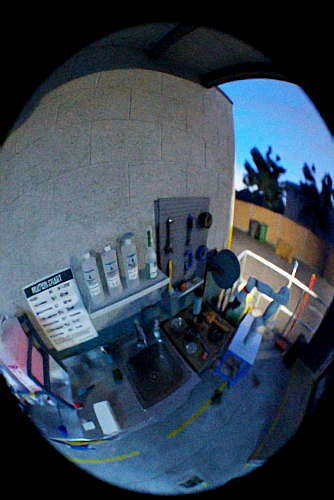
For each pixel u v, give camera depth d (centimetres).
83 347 73.8
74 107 26.2
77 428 29.0
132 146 57.1
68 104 22.5
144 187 70.8
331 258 242.6
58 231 47.1
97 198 56.5
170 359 98.0
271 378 103.0
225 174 112.7
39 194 33.3
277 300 64.1
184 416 96.2
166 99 53.4
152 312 108.6
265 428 41.6
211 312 124.5
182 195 89.4
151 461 40.6
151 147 63.6
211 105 72.6
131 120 49.9
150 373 97.1
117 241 71.5
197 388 127.5
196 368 83.4
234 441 49.1
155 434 75.3
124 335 94.7
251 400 90.5
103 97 33.3
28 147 16.8
